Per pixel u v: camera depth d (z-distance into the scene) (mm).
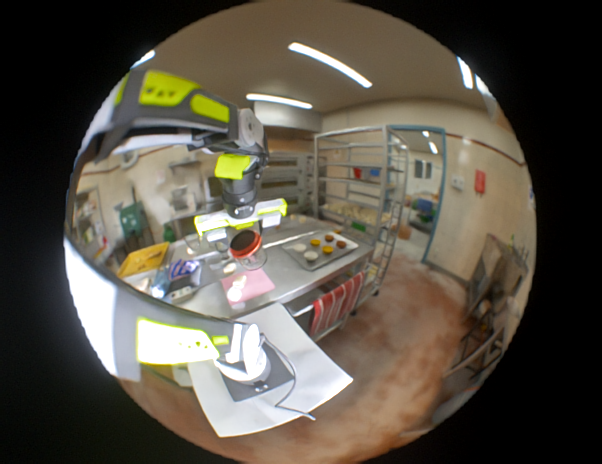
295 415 119
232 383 165
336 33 332
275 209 302
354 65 839
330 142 2894
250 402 138
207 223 239
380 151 2043
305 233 924
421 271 1687
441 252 1542
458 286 1199
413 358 656
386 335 957
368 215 1065
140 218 1527
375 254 1077
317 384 189
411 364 612
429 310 1059
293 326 336
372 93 1442
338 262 637
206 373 176
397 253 2196
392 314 1156
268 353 249
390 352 791
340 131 839
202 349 77
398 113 1465
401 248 2340
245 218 255
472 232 1038
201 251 706
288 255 695
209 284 471
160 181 1855
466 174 946
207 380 159
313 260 642
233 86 1260
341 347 933
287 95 1832
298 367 230
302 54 738
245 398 139
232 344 126
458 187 1091
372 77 1002
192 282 448
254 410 121
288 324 342
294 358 252
